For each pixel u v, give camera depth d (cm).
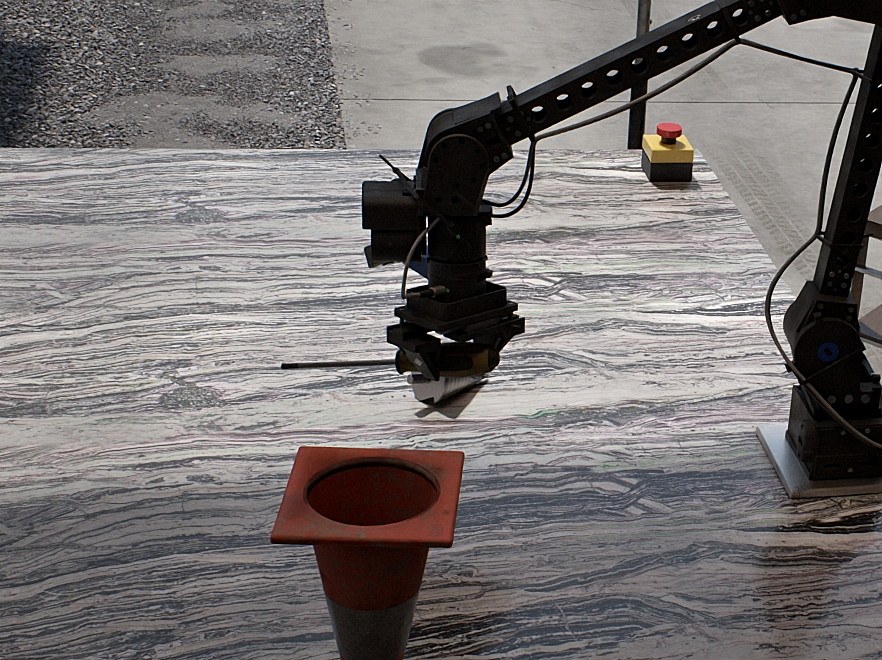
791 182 515.8
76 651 143.7
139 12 601.7
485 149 156.0
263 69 560.1
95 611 148.8
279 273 213.8
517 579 158.9
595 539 166.3
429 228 158.8
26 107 505.2
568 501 172.1
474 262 162.7
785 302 221.5
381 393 188.5
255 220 227.9
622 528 168.6
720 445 185.6
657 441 185.0
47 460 169.7
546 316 210.4
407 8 641.4
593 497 173.3
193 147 490.5
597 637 152.1
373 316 205.6
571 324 209.1
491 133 156.5
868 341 385.9
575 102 158.4
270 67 562.8
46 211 223.5
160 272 210.6
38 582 151.8
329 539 122.4
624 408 191.0
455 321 161.4
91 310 199.6
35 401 179.8
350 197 238.5
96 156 242.3
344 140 508.2
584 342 205.0
